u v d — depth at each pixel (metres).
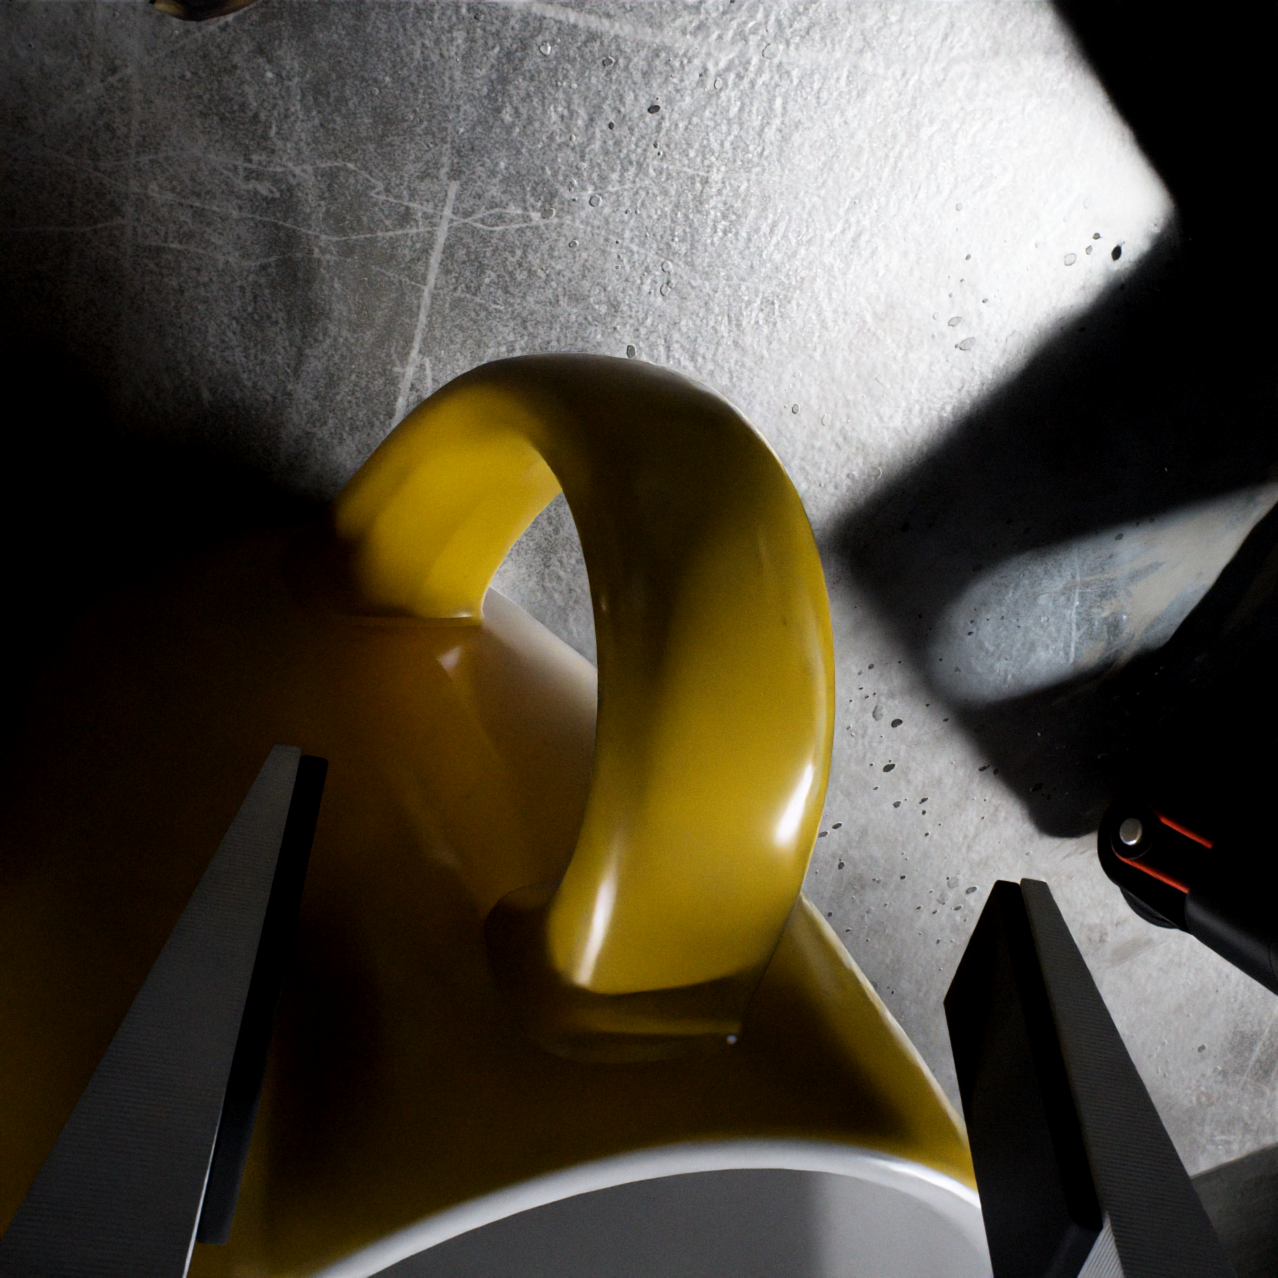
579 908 0.136
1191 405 0.269
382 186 0.210
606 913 0.135
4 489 0.213
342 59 0.202
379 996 0.148
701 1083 0.143
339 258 0.213
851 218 0.233
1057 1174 0.135
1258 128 0.215
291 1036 0.146
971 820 0.297
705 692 0.132
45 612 0.223
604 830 0.133
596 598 0.134
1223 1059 0.353
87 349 0.208
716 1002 0.143
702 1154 0.140
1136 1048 0.342
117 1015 0.155
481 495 0.176
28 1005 0.162
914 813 0.291
